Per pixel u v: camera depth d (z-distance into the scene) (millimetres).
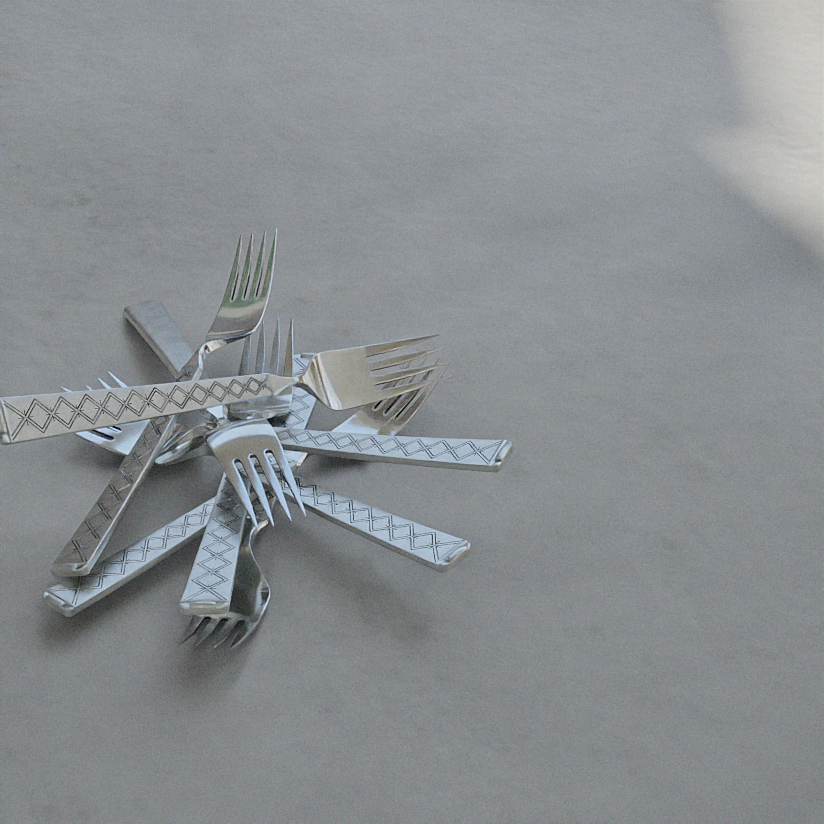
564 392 835
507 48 1077
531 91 1039
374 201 955
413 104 1029
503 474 793
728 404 827
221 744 681
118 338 868
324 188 965
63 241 930
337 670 708
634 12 1109
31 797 663
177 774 670
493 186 965
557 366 849
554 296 891
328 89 1043
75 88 1046
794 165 978
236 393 769
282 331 871
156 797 662
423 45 1080
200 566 710
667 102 1028
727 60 1064
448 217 943
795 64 1059
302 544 761
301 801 660
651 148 992
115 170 980
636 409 825
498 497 782
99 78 1055
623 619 727
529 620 727
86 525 746
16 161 988
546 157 986
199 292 896
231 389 769
